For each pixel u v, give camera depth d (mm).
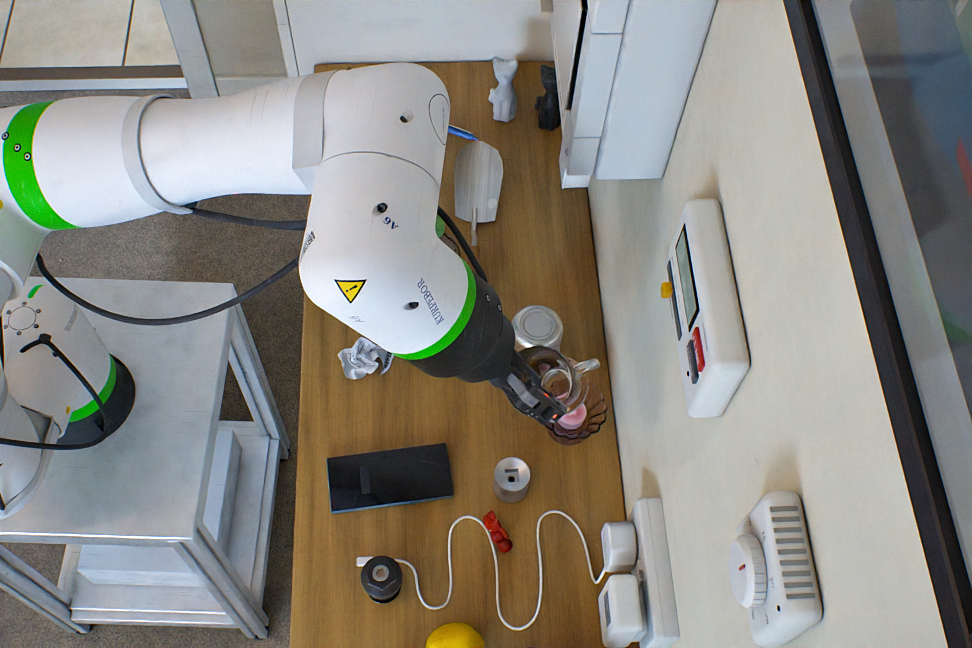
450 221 952
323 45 1597
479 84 1614
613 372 1355
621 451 1312
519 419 1343
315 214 811
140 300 1630
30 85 2741
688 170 939
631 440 1244
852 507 589
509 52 1628
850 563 594
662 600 1034
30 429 1209
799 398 670
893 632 540
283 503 2210
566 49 964
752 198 756
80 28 2845
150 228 2537
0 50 2801
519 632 1213
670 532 1049
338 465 1295
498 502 1289
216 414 1576
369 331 834
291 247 2521
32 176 942
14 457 1173
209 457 1541
